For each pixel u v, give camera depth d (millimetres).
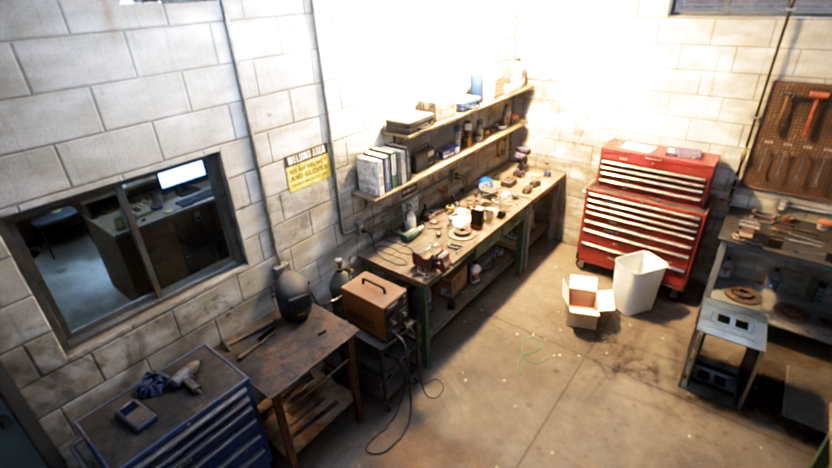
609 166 4264
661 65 4018
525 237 4671
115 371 2365
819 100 3407
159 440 2119
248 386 2459
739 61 3666
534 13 4524
